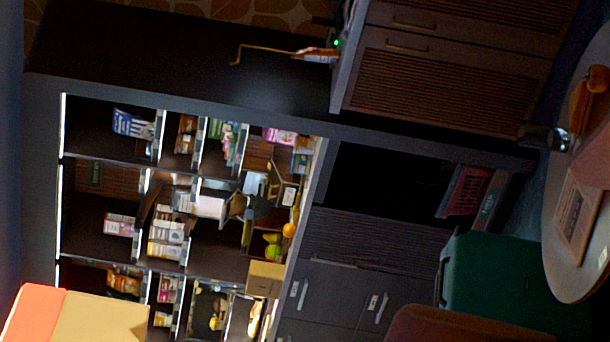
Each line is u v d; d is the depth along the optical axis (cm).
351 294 565.9
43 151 515.9
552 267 299.9
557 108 464.4
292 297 573.9
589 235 273.6
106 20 506.3
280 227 574.9
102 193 606.8
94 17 506.8
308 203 519.4
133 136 527.0
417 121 475.6
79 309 12.8
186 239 565.7
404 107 470.7
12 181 580.1
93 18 506.3
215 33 507.9
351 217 525.2
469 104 463.6
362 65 457.3
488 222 511.8
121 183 599.1
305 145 508.3
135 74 485.8
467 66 450.1
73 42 494.9
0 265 588.3
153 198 578.9
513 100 459.3
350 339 592.9
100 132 538.2
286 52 492.1
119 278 608.1
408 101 468.0
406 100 467.0
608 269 260.3
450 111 467.9
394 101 468.4
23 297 12.8
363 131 480.3
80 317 12.7
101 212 602.1
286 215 580.4
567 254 289.1
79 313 12.7
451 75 454.1
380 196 530.4
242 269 587.5
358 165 541.6
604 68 273.9
